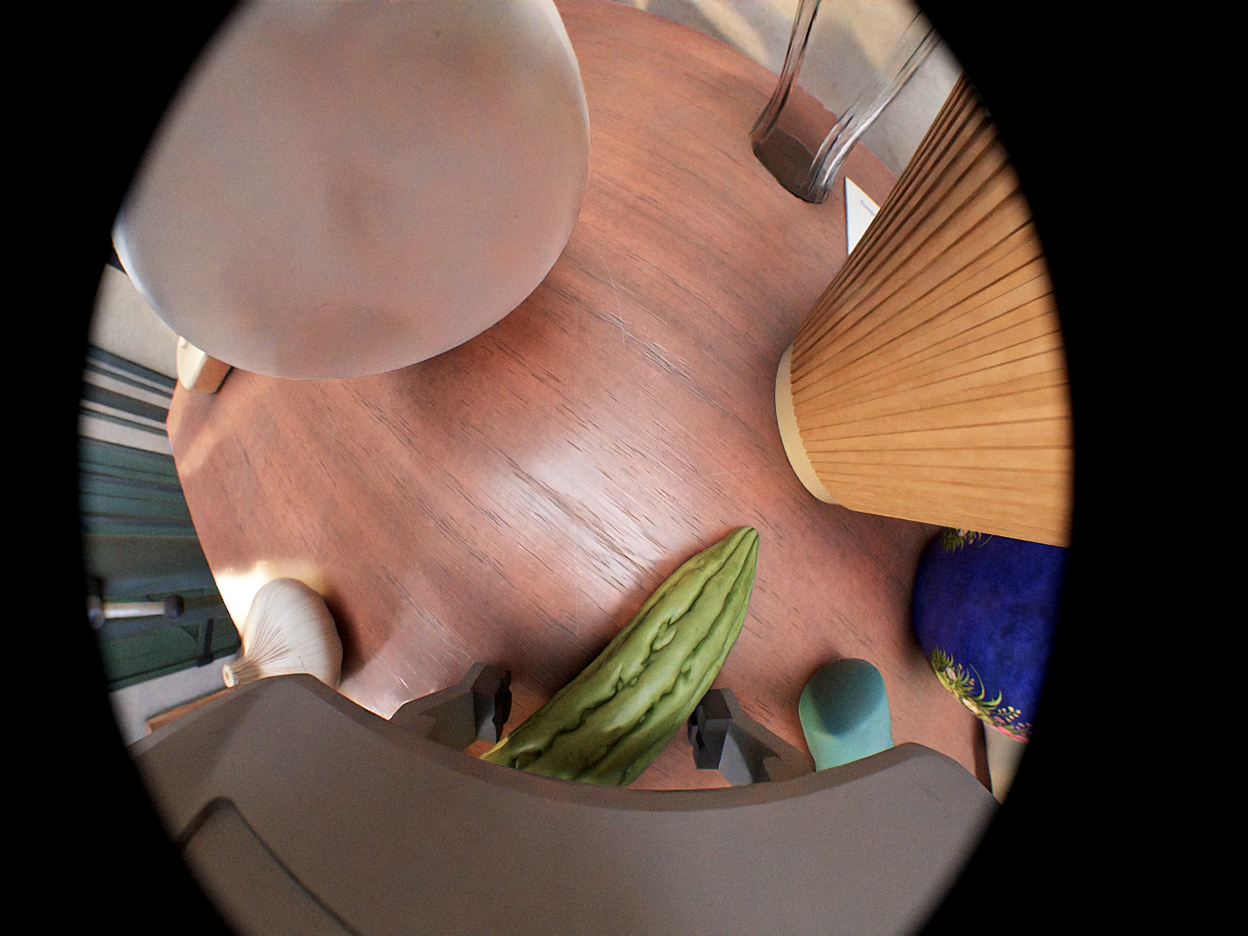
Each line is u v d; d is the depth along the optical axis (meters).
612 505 0.116
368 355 0.073
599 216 0.131
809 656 0.105
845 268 0.067
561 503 0.117
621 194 0.132
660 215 0.130
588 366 0.123
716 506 0.114
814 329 0.084
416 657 0.113
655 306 0.124
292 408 0.129
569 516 0.117
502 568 0.115
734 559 0.092
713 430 0.118
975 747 0.081
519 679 0.111
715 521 0.114
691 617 0.082
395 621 0.115
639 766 0.074
